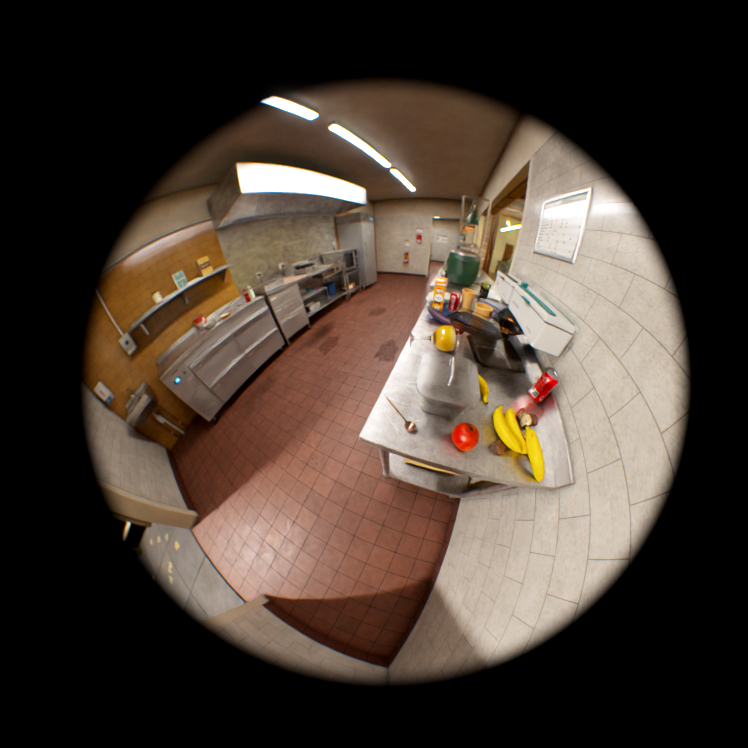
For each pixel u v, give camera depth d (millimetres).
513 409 423
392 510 916
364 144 684
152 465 510
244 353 1532
